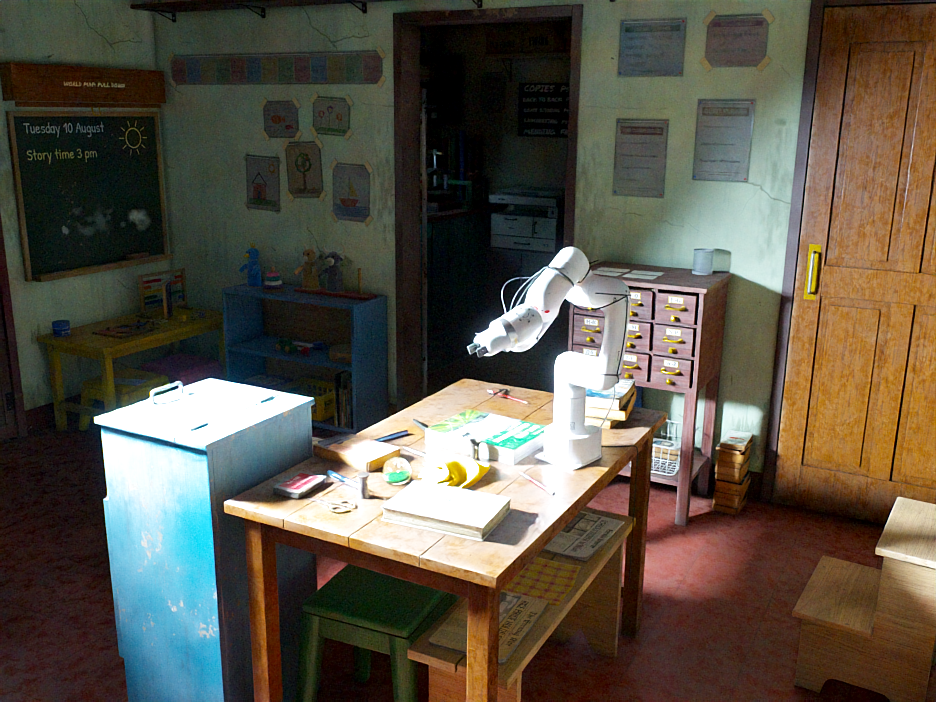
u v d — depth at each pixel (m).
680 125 3.699
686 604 3.070
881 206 3.409
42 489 3.928
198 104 4.890
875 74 3.320
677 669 2.711
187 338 5.330
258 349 4.735
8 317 4.378
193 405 2.309
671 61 3.657
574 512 2.227
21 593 3.090
